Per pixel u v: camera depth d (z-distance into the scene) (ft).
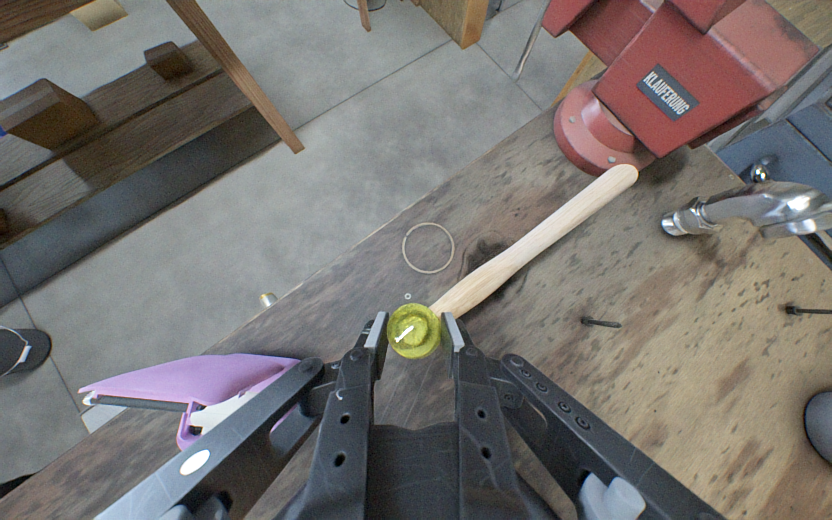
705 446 0.813
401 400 0.782
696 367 0.864
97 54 4.321
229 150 4.117
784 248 0.983
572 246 0.923
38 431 3.173
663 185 1.002
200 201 3.916
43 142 3.095
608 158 0.914
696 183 1.015
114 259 3.659
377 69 4.627
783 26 0.581
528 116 4.638
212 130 4.169
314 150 4.216
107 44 4.373
